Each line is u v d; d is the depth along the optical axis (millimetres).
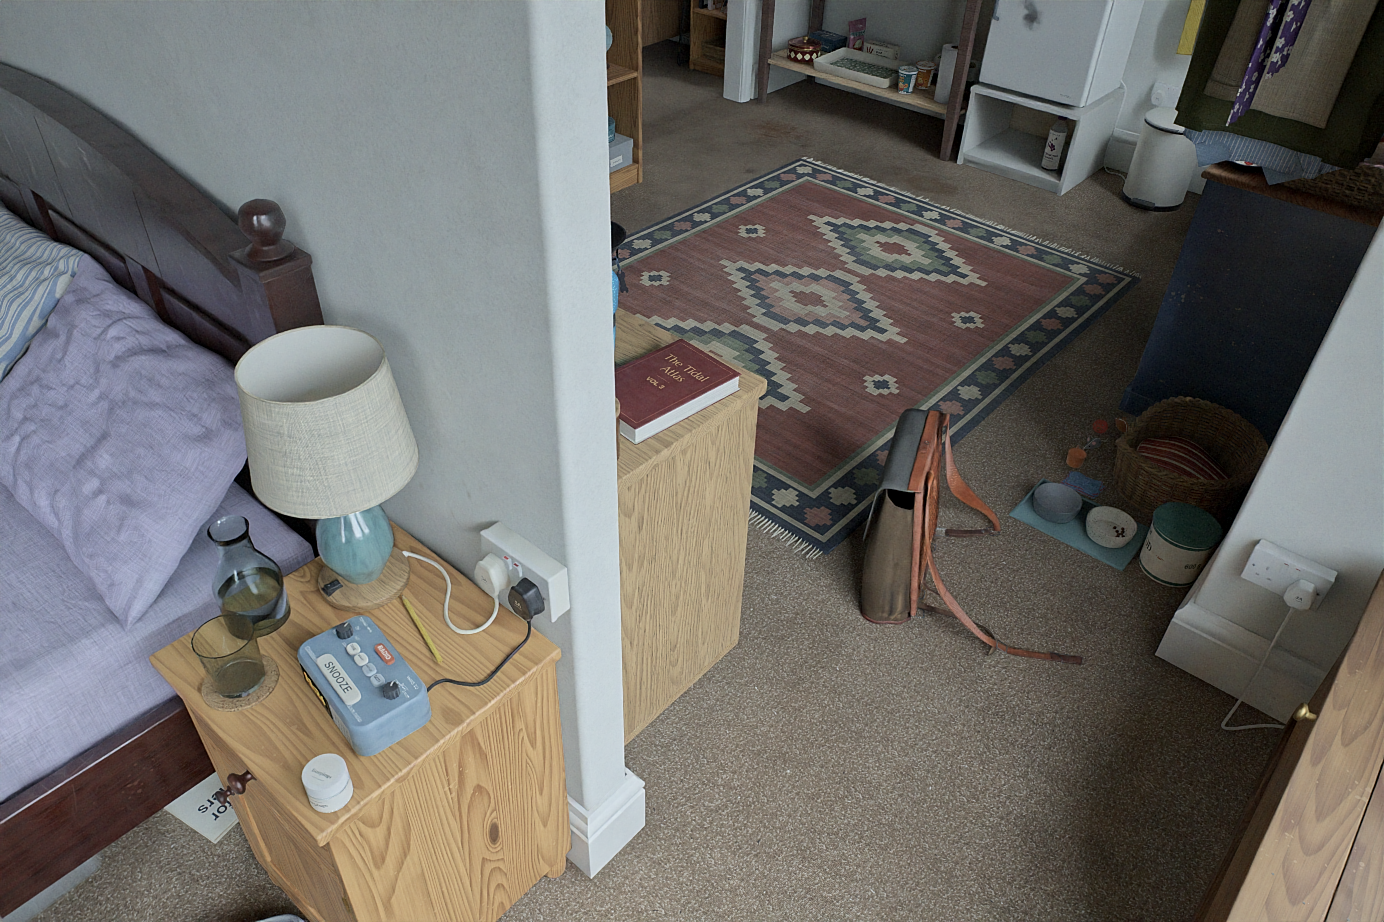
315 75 1223
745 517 1908
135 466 1590
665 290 3523
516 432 1301
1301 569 1944
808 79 5309
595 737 1646
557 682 1578
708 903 1797
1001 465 2811
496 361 1252
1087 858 1886
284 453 1263
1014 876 1854
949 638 2304
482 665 1422
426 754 1307
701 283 3570
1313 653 2048
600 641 1522
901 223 4002
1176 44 4140
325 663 1326
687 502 1710
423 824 1393
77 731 1537
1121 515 2604
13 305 1897
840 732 2093
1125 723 2132
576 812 1753
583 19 974
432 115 1102
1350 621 1965
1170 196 4127
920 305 3492
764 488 2695
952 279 3648
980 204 4179
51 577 1623
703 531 1801
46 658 1491
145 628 1559
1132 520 2574
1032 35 4043
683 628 1909
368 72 1145
